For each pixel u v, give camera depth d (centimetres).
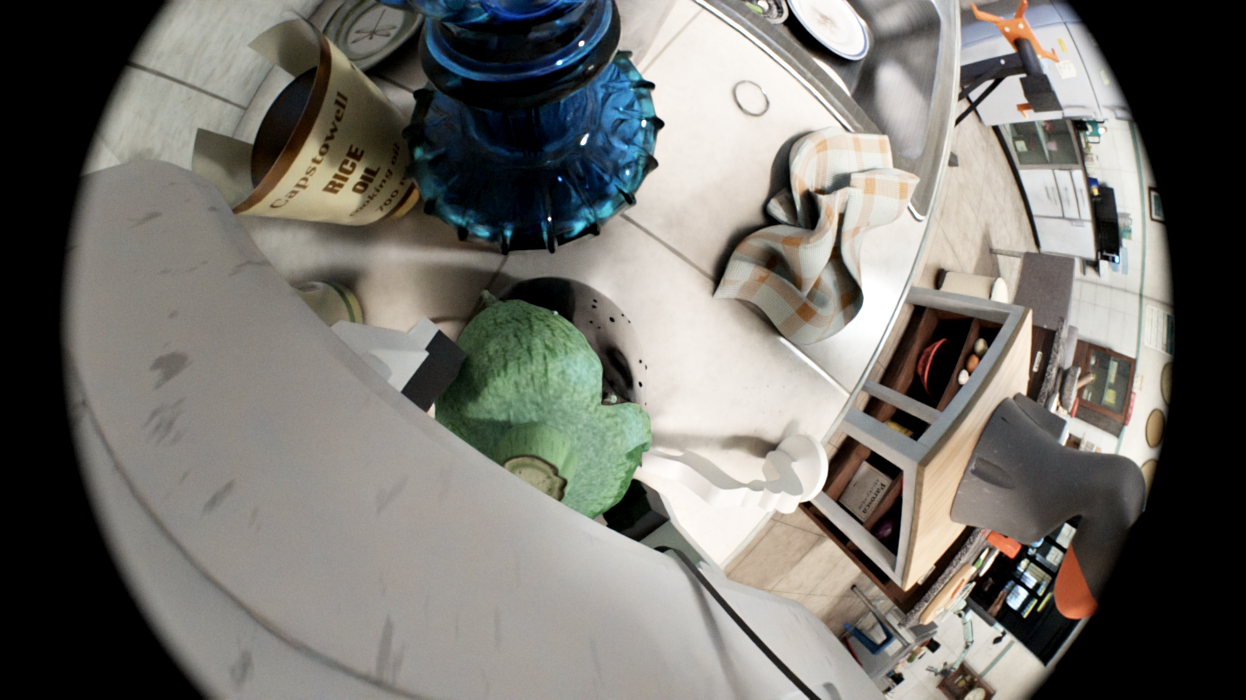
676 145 22.0
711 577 6.7
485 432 8.4
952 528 39.5
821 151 20.9
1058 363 50.7
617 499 9.8
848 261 23.4
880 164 24.1
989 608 116.6
